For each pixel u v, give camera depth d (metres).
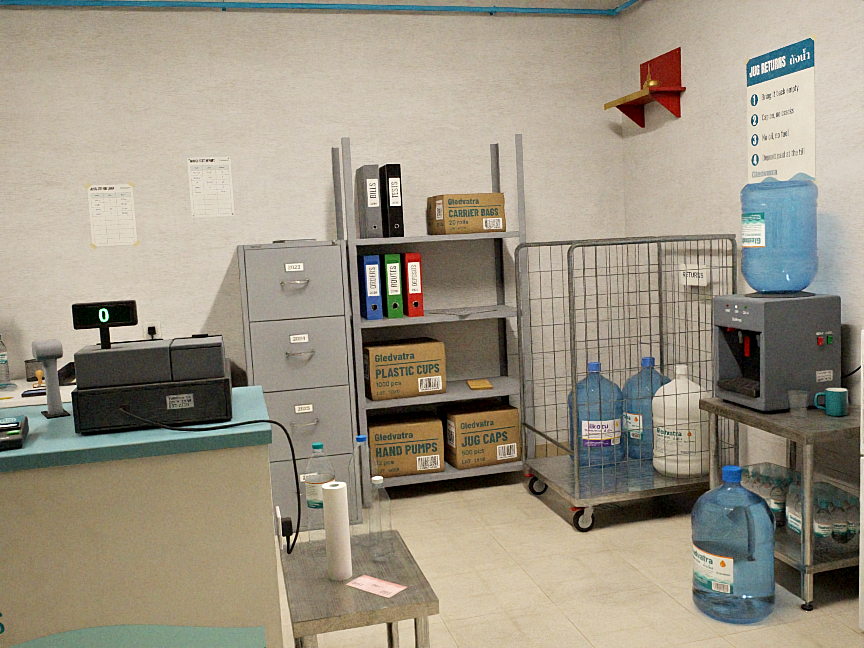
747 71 3.445
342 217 4.220
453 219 4.022
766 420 2.788
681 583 2.950
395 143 4.261
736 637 2.540
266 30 4.050
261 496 1.839
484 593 2.955
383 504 4.014
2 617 1.724
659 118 4.175
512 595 2.927
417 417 4.204
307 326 3.609
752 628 2.591
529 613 2.780
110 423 1.838
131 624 1.792
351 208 3.831
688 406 3.534
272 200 4.131
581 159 4.527
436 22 4.258
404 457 4.057
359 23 4.160
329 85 4.151
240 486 1.826
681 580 2.975
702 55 3.761
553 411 4.619
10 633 1.731
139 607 1.793
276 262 3.551
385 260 3.972
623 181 4.601
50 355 2.075
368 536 2.436
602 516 3.687
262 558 1.852
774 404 2.864
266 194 4.121
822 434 2.609
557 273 4.551
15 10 3.763
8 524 1.711
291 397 3.619
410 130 4.275
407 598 2.000
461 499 4.030
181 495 1.795
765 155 3.374
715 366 3.132
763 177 3.398
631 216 4.546
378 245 4.286
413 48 4.240
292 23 4.078
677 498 3.876
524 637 2.616
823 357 2.899
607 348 4.668
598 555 3.246
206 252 4.073
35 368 3.791
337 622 1.928
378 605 1.969
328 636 2.689
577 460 3.414
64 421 2.002
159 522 1.788
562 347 4.598
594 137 4.535
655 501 3.850
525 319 4.097
